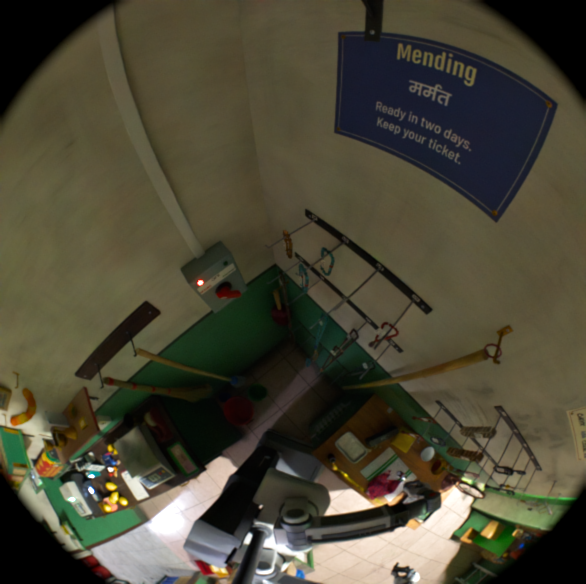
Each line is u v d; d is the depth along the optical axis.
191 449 0.740
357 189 0.293
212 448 0.916
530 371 0.158
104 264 0.320
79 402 0.368
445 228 0.212
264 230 0.671
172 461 0.675
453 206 0.183
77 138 0.114
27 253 0.127
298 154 0.334
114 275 0.359
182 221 0.412
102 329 0.401
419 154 0.173
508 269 0.156
